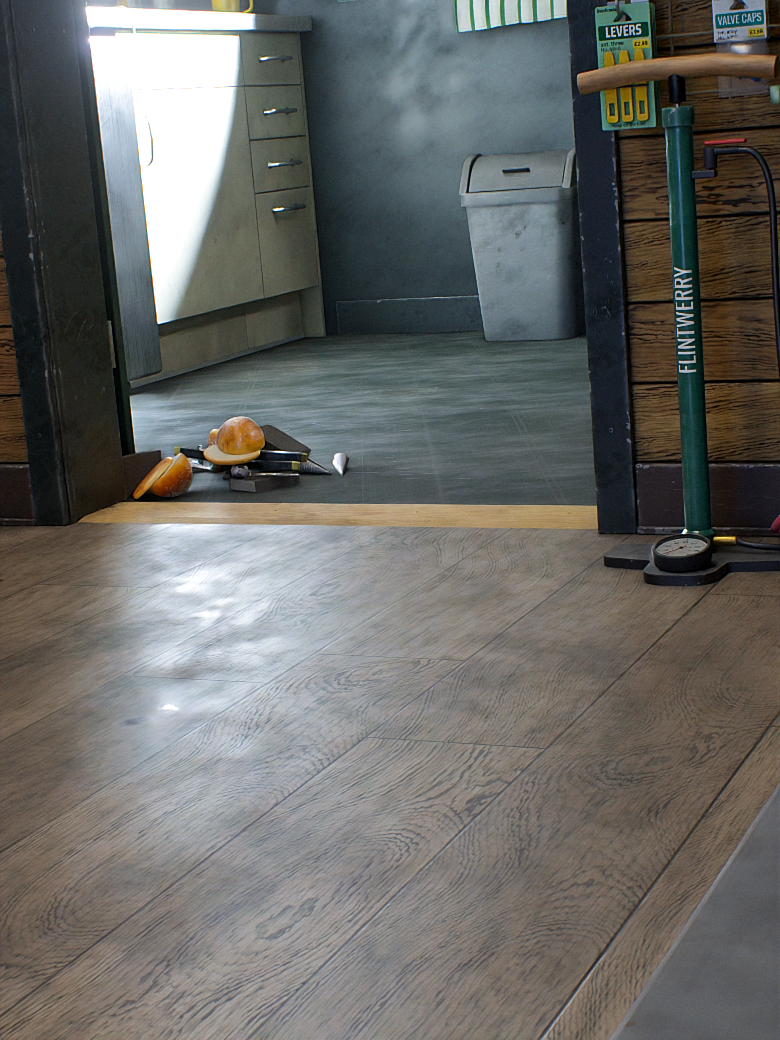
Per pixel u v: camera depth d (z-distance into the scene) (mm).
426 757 1824
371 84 5408
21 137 2972
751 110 2520
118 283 4531
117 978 1396
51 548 2930
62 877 1599
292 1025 1300
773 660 2045
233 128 5112
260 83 5247
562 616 2292
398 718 1951
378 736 1899
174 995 1360
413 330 5506
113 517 3113
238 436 3280
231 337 5246
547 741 1842
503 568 2560
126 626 2416
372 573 2593
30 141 2989
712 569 2403
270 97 5301
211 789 1784
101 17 4455
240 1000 1344
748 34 2384
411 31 5326
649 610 2287
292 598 2490
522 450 3445
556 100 5200
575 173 4986
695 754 1771
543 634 2220
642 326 2643
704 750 1780
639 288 2634
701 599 2318
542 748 1823
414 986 1343
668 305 2622
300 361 5057
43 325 3031
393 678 2093
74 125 3099
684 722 1865
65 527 3084
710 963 322
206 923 1481
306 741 1902
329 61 5445
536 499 2998
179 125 4857
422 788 1740
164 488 3228
